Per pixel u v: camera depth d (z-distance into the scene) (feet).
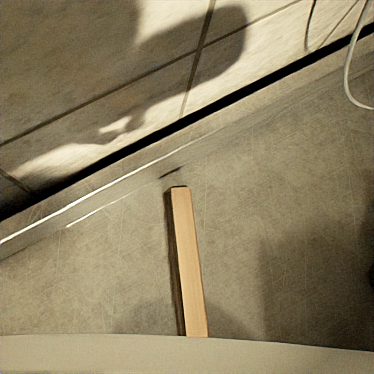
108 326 1.135
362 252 1.152
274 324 1.102
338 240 1.169
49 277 1.199
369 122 1.295
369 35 1.127
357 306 1.101
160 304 1.145
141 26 0.575
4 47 0.470
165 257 1.192
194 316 1.056
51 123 0.724
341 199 1.212
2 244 1.026
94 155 1.027
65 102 0.676
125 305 1.152
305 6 0.808
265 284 1.142
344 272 1.136
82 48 0.552
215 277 1.160
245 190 1.247
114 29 0.548
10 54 0.487
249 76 1.060
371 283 1.111
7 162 0.789
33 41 0.486
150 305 1.147
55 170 0.982
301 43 1.019
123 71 0.676
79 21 0.495
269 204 1.224
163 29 0.614
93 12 0.492
